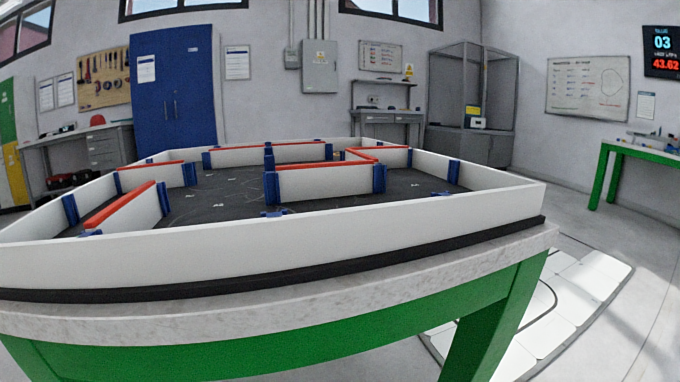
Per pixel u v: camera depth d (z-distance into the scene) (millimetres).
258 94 2984
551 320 804
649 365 434
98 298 154
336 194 410
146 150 2322
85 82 2066
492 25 3429
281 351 215
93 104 2232
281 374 681
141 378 174
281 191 379
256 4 2596
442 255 257
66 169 2297
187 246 179
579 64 2257
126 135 2258
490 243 277
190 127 2430
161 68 2124
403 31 3300
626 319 685
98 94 2224
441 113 3872
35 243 126
